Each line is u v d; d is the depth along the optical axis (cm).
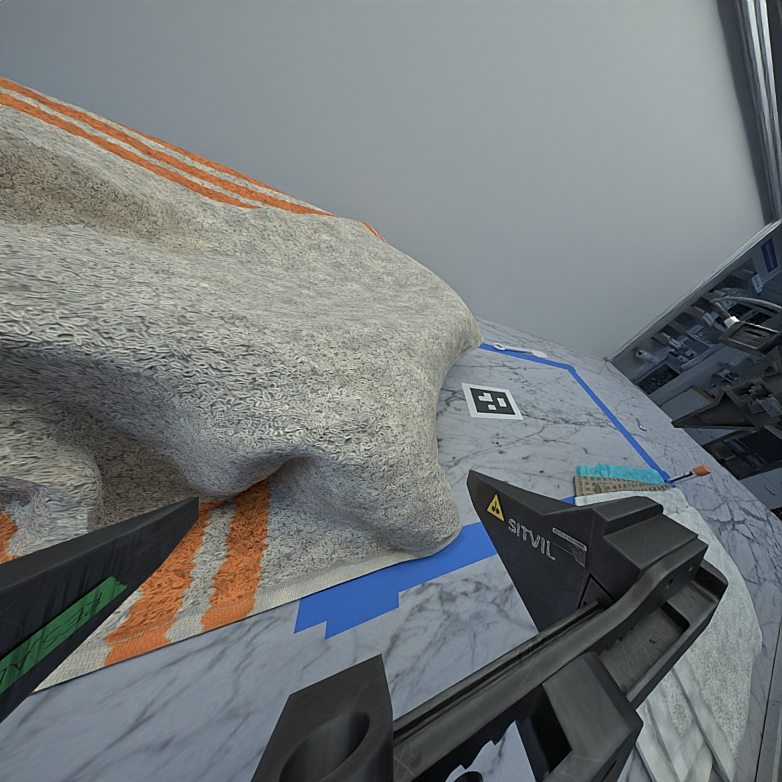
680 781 12.4
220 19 21.3
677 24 29.3
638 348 191.8
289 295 16.0
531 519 7.9
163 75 22.6
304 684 9.9
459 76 27.7
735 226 57.7
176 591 9.9
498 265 47.9
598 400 53.4
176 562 10.4
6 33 19.3
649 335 181.0
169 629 9.2
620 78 31.7
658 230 52.3
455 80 27.8
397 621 12.6
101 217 13.1
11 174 10.4
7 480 8.4
